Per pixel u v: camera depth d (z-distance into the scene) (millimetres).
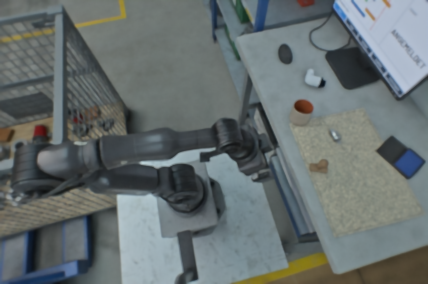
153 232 849
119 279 1525
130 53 2346
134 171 469
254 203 887
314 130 968
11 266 1490
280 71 1105
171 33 2454
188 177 574
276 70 1108
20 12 2628
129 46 2386
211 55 2319
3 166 840
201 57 2310
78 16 2586
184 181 564
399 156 907
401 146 932
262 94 1052
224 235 841
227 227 853
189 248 666
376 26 902
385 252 780
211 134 403
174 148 375
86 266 1464
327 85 1067
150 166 516
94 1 2687
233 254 815
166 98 2113
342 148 933
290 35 1202
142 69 2257
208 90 2143
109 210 1709
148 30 2478
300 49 1161
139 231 851
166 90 2150
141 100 2108
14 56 2352
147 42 2405
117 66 2278
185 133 391
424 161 898
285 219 1665
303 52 1152
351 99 1034
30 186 338
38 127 1765
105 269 1551
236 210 877
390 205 839
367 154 921
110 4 2661
